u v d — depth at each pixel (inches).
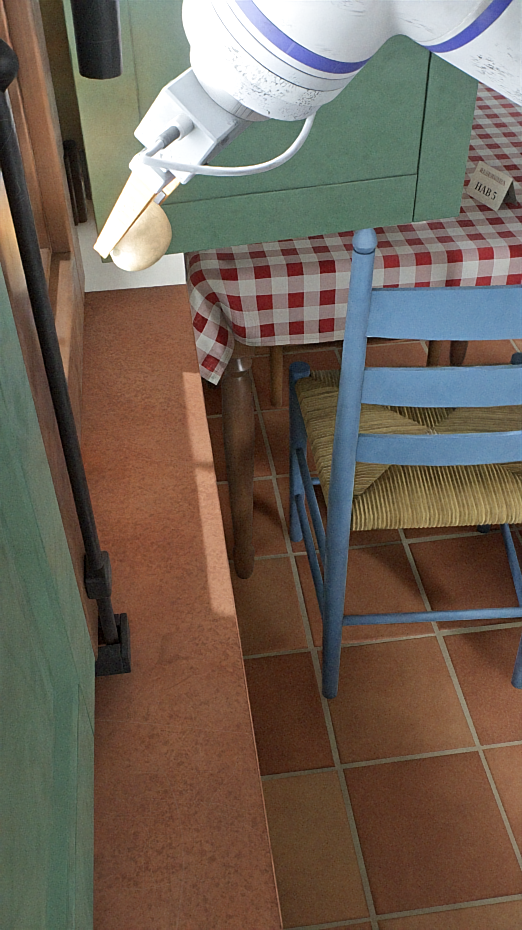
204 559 23.03
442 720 62.42
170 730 19.26
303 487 71.44
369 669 65.75
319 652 66.98
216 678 20.26
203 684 20.14
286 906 53.11
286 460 83.68
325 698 64.05
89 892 13.21
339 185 28.81
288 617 69.54
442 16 16.25
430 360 89.33
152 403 28.10
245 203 28.43
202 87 19.18
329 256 52.43
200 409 27.82
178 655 20.76
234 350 56.53
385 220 30.09
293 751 60.79
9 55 10.11
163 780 18.38
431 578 72.35
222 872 16.94
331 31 16.50
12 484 11.17
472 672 65.43
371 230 38.14
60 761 13.09
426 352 96.98
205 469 25.68
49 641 13.26
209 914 16.36
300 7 16.15
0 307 10.87
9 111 11.87
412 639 67.77
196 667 20.49
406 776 59.28
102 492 25.02
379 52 26.35
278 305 52.82
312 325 54.12
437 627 68.71
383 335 42.07
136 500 24.75
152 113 19.11
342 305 53.53
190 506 24.53
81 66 11.51
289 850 55.64
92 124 25.62
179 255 32.97
